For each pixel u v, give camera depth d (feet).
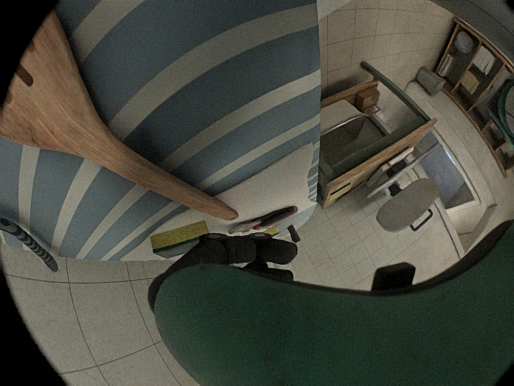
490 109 0.371
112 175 0.239
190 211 0.546
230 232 0.893
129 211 0.358
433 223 3.656
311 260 4.146
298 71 0.277
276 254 0.360
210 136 0.323
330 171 2.780
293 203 1.150
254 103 0.305
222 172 0.456
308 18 0.180
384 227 3.210
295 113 0.386
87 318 0.286
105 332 0.337
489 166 3.429
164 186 0.303
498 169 3.220
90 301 0.374
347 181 2.805
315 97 0.367
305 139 0.514
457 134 4.128
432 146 9.336
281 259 0.357
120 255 0.535
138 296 0.742
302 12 0.166
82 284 0.382
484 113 3.637
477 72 2.850
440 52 3.693
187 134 0.285
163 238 0.553
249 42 0.189
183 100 0.222
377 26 2.477
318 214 4.484
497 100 0.296
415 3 1.661
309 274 4.040
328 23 2.267
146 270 0.951
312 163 0.708
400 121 8.960
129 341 0.441
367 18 2.240
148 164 0.245
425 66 4.447
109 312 0.455
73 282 0.326
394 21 2.328
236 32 0.166
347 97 3.696
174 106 0.221
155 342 0.602
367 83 3.467
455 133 4.187
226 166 0.441
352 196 4.442
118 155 0.179
